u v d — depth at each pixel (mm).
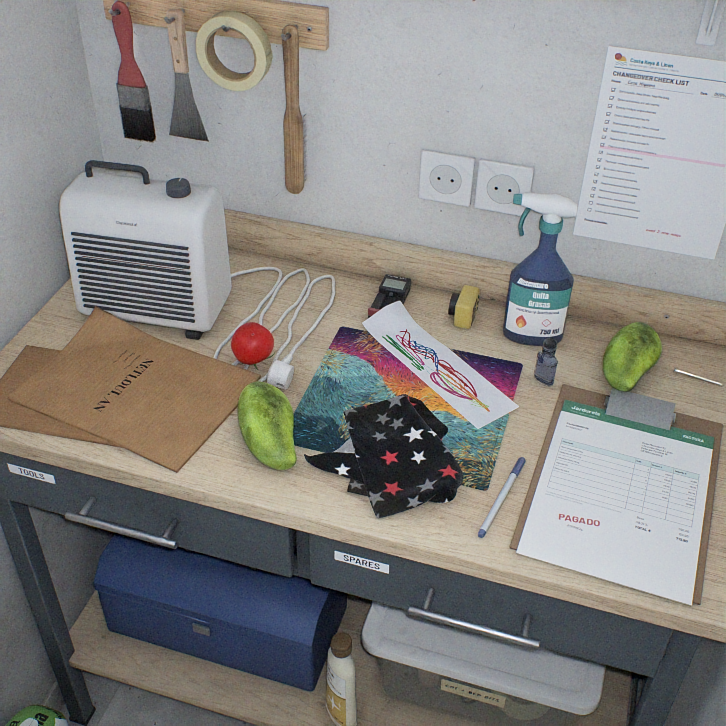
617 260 1468
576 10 1254
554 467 1272
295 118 1428
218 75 1416
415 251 1547
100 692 1954
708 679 1273
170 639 1759
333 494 1237
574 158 1385
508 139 1398
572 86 1319
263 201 1606
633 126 1324
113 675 1745
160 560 1713
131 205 1358
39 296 1554
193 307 1427
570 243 1475
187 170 1615
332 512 1213
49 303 1538
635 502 1227
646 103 1299
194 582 1678
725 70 1240
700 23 1211
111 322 1463
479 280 1544
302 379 1406
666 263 1445
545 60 1308
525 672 1542
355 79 1413
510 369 1426
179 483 1247
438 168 1453
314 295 1565
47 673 1855
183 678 1741
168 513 1315
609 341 1485
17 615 1700
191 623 1699
